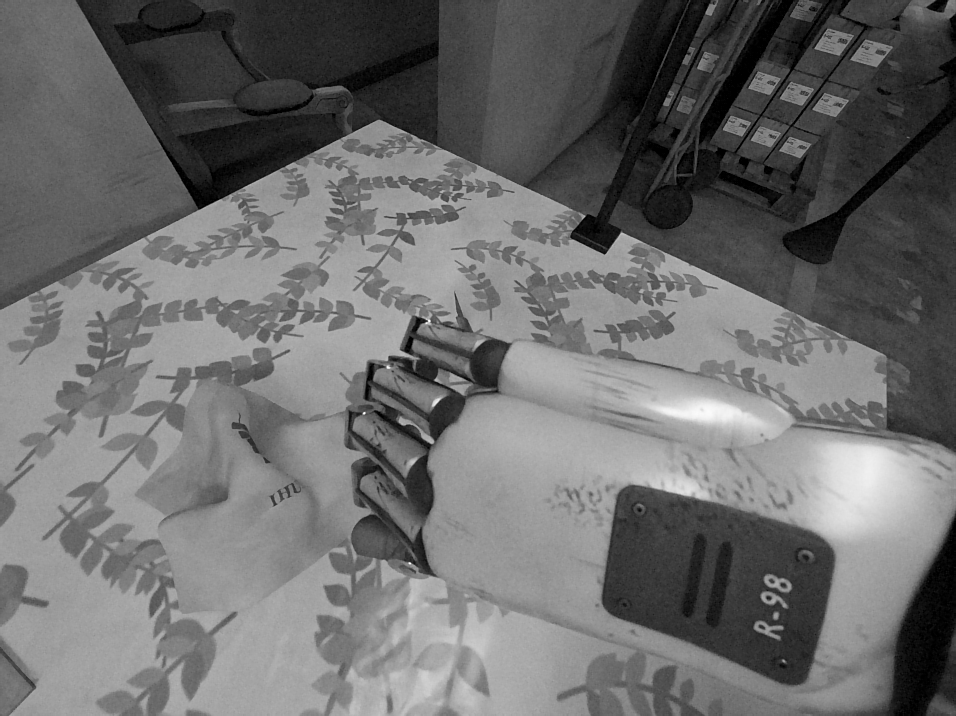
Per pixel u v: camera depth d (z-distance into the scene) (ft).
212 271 1.525
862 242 6.275
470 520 0.345
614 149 7.188
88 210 1.735
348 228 1.748
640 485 0.290
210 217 1.697
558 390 0.330
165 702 0.832
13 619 0.883
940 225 6.828
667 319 1.628
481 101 4.027
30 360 1.239
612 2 5.327
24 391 1.181
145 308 1.395
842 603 0.237
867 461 0.256
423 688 0.887
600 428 0.318
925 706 0.220
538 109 5.123
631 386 0.314
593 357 0.342
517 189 2.057
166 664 0.866
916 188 7.528
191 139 3.584
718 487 0.275
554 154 6.579
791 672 0.251
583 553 0.305
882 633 0.233
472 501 0.342
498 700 0.889
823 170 7.554
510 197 2.010
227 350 1.332
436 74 8.255
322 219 1.764
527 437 0.324
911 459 0.251
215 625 0.913
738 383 1.475
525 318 1.551
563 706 0.894
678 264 1.840
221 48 5.313
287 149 3.502
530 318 1.554
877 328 5.153
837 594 0.238
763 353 1.574
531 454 0.318
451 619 0.966
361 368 1.346
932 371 4.810
